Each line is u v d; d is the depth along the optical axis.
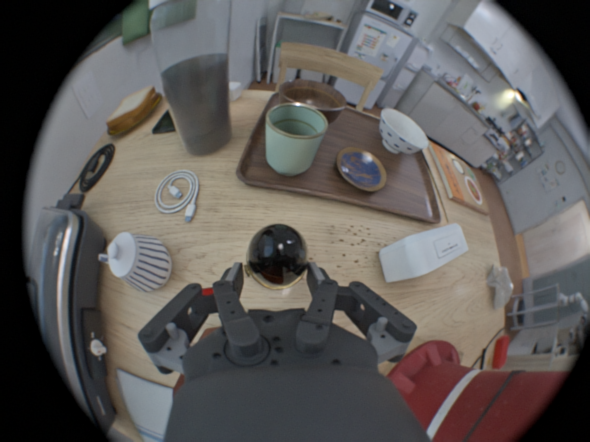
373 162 0.279
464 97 1.388
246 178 0.217
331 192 0.246
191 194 0.196
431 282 0.244
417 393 0.129
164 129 0.213
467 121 1.356
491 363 0.217
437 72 1.172
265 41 1.157
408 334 0.067
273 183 0.215
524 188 1.786
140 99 0.183
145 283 0.118
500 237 1.741
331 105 0.279
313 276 0.133
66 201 0.069
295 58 0.449
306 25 1.018
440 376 0.132
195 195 0.197
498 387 0.054
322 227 0.229
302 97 0.278
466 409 0.063
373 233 0.246
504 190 2.331
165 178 0.192
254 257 0.120
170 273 0.160
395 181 0.292
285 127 0.212
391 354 0.068
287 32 1.095
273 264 0.115
